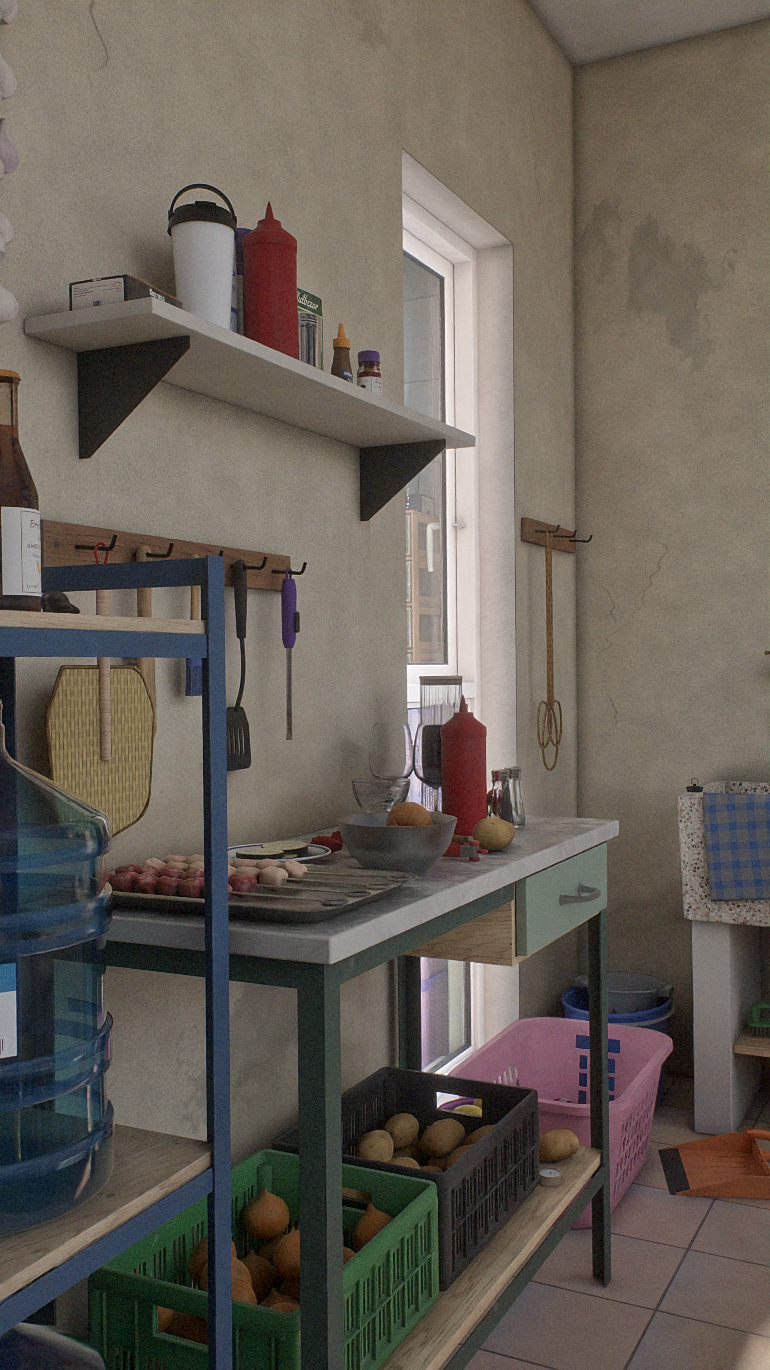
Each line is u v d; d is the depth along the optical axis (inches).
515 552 122.29
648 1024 121.07
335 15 89.28
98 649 45.27
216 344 62.79
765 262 129.44
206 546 73.35
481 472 123.52
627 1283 89.63
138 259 68.86
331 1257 52.95
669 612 134.60
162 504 70.68
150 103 69.95
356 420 82.15
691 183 132.73
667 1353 80.70
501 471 122.55
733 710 131.73
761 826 112.68
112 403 63.23
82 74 64.85
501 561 122.74
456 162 108.90
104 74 66.42
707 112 131.87
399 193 98.63
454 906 62.93
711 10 127.31
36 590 45.60
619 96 136.08
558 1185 83.80
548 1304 86.80
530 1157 82.20
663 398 134.46
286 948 52.34
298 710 84.27
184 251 64.90
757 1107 124.65
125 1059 67.66
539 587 128.38
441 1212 69.35
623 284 136.23
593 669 138.58
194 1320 62.37
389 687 96.83
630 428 136.16
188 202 73.11
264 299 69.37
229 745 76.73
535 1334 82.98
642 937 136.69
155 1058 70.04
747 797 113.45
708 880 115.60
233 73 77.47
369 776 93.73
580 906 82.48
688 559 133.56
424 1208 66.54
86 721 61.33
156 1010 70.12
